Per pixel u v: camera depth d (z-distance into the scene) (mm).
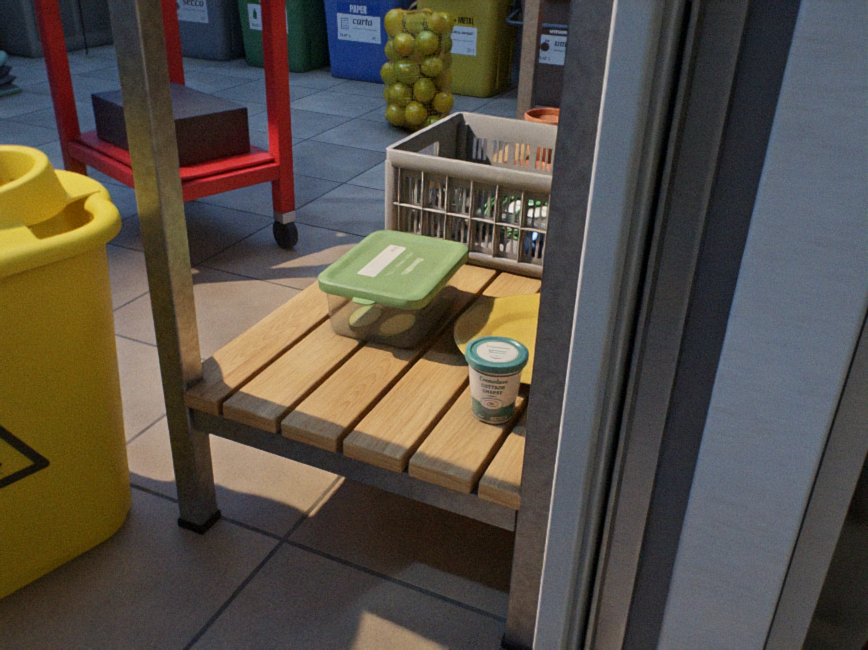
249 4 3666
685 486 624
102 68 3654
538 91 3314
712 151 486
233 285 1791
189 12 3820
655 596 679
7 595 1014
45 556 1023
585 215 709
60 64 1885
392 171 1363
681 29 474
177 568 1061
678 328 540
